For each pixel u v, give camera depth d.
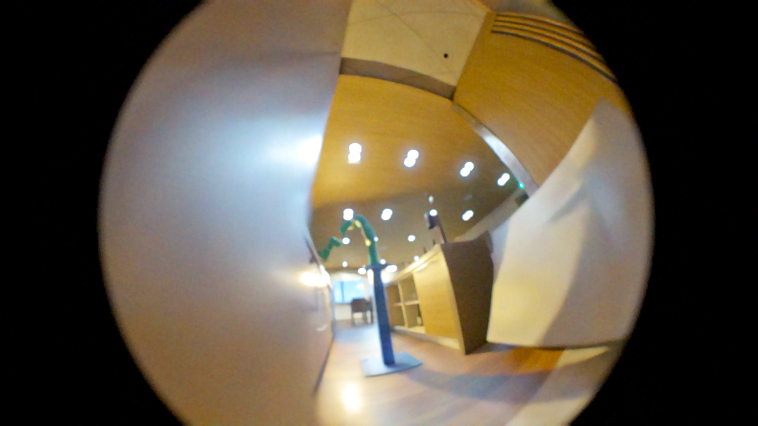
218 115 0.054
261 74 0.083
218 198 0.071
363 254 5.847
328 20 0.213
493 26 0.503
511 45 0.486
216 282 0.063
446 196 3.324
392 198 3.157
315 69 0.273
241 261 0.098
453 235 5.555
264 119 0.119
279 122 0.159
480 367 0.526
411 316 1.929
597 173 0.170
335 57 0.618
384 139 1.984
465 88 1.272
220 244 0.073
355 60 1.123
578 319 0.163
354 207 3.246
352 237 4.457
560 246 0.365
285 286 0.198
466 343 0.814
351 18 0.691
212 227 0.066
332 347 1.623
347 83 1.274
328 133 1.780
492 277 1.146
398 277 2.102
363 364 0.981
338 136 1.845
